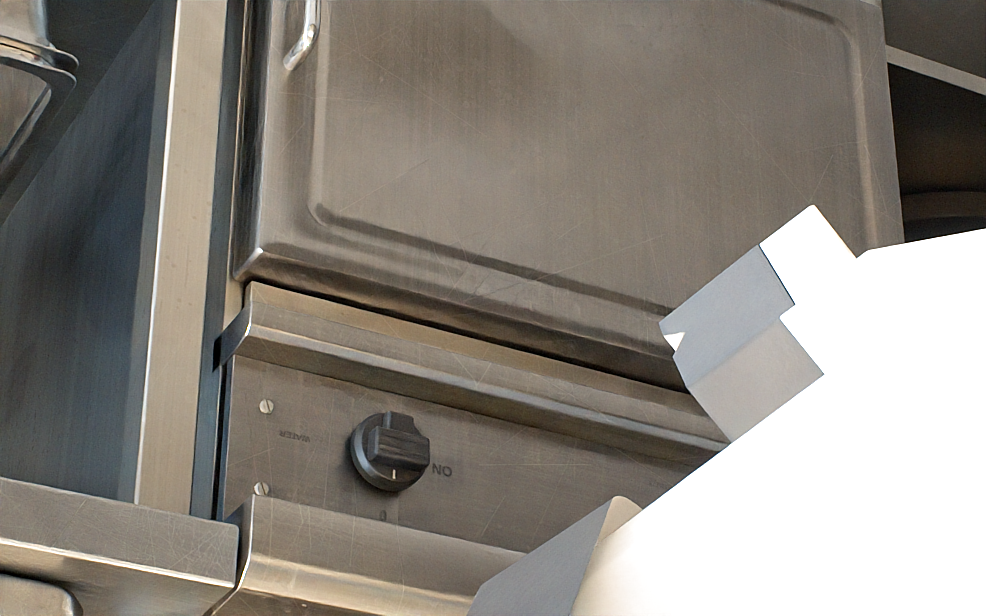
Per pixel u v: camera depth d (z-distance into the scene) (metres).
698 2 1.975
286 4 1.746
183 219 1.639
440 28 1.815
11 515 1.429
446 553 1.560
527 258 1.752
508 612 0.120
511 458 1.693
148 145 1.943
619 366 1.783
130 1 1.844
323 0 1.770
